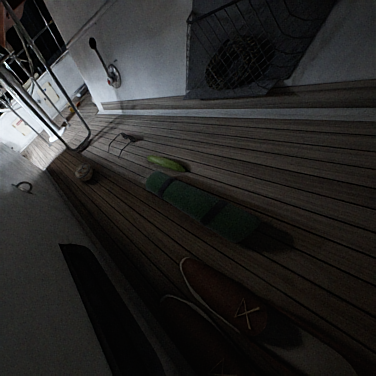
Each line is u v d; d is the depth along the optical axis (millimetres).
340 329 203
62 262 280
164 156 544
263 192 329
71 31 698
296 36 292
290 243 268
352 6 237
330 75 303
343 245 238
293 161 330
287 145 353
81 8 568
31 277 197
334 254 237
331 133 321
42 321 159
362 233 234
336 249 239
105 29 569
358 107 308
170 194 378
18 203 353
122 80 722
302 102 358
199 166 447
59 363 137
